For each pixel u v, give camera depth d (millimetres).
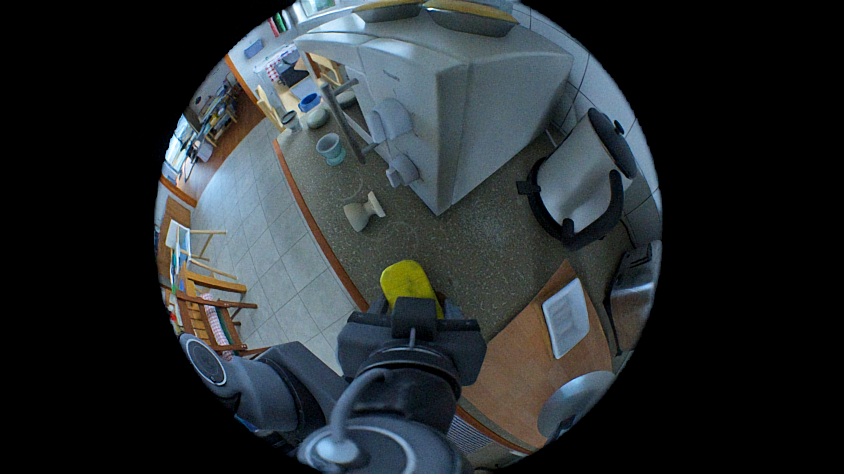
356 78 194
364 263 347
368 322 162
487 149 244
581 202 224
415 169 261
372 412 64
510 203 349
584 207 225
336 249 359
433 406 74
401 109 166
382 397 71
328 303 1223
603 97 169
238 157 1810
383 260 345
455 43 112
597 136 141
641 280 139
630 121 122
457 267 329
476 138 200
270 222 1444
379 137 191
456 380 99
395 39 129
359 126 358
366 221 340
